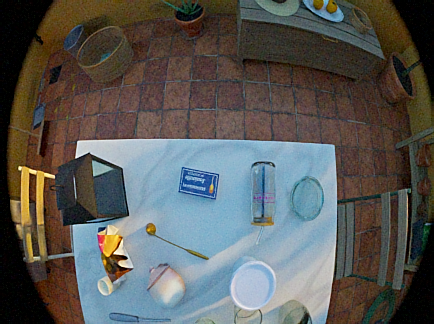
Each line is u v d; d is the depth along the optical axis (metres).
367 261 1.253
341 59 1.249
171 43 1.532
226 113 1.431
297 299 0.553
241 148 0.631
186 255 0.577
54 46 1.487
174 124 1.414
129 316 0.511
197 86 1.463
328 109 1.454
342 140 1.415
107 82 1.473
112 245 0.521
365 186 1.358
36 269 0.938
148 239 0.582
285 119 1.431
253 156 0.628
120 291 0.547
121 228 0.585
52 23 1.157
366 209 1.327
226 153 0.628
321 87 1.485
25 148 1.340
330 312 1.189
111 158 0.621
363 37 1.049
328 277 0.564
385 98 1.473
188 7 1.243
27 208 0.541
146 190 0.606
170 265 0.571
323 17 1.019
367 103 1.482
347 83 1.505
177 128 1.409
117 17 1.466
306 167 0.624
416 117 1.344
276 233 0.591
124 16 1.480
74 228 0.576
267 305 0.552
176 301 0.467
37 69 1.381
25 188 0.543
